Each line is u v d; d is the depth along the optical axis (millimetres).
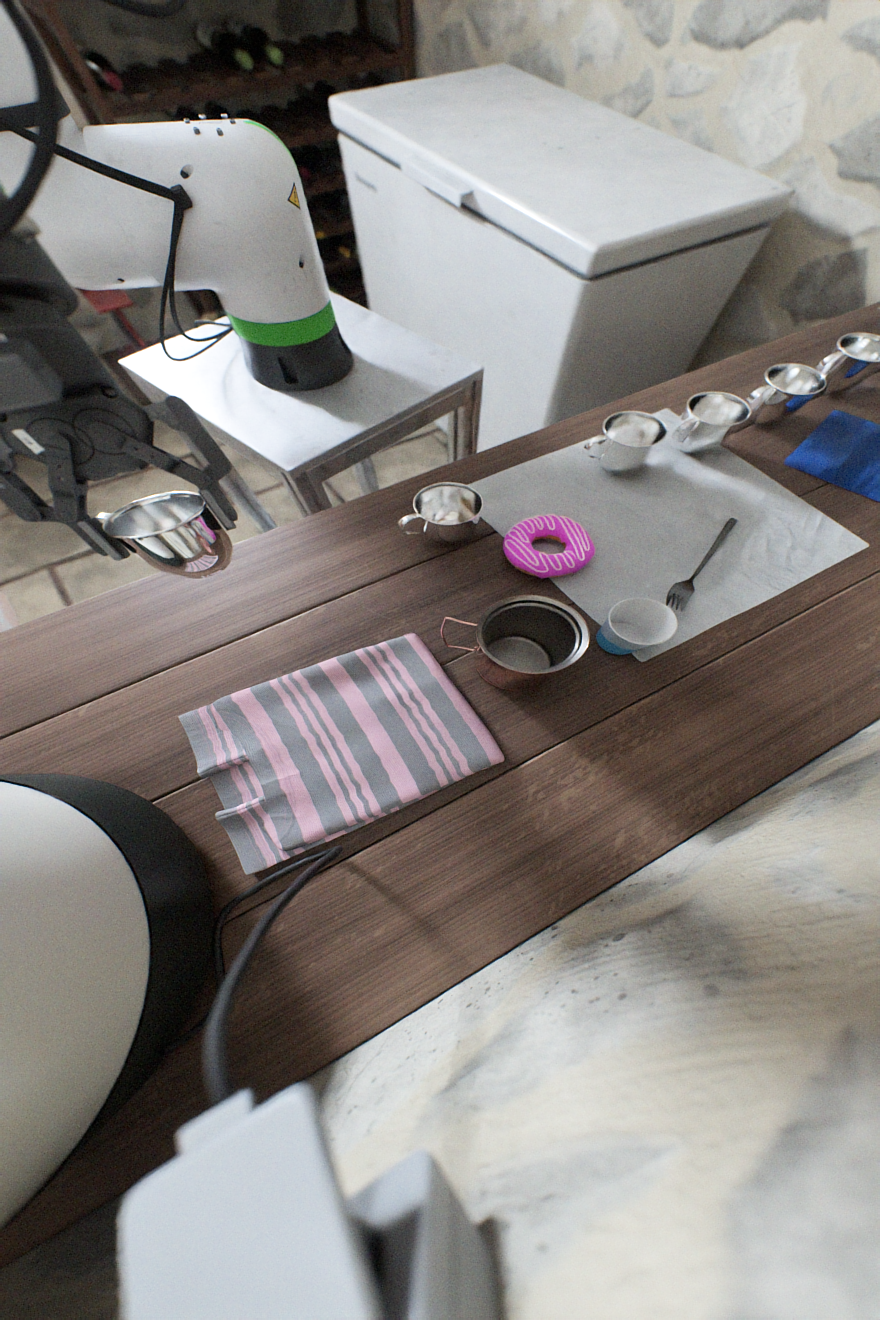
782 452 586
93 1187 303
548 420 1215
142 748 424
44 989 212
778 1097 157
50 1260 275
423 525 478
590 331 977
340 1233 118
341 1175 223
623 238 816
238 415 597
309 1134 132
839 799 333
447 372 635
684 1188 145
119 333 1902
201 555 327
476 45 1269
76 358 239
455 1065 261
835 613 488
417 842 392
